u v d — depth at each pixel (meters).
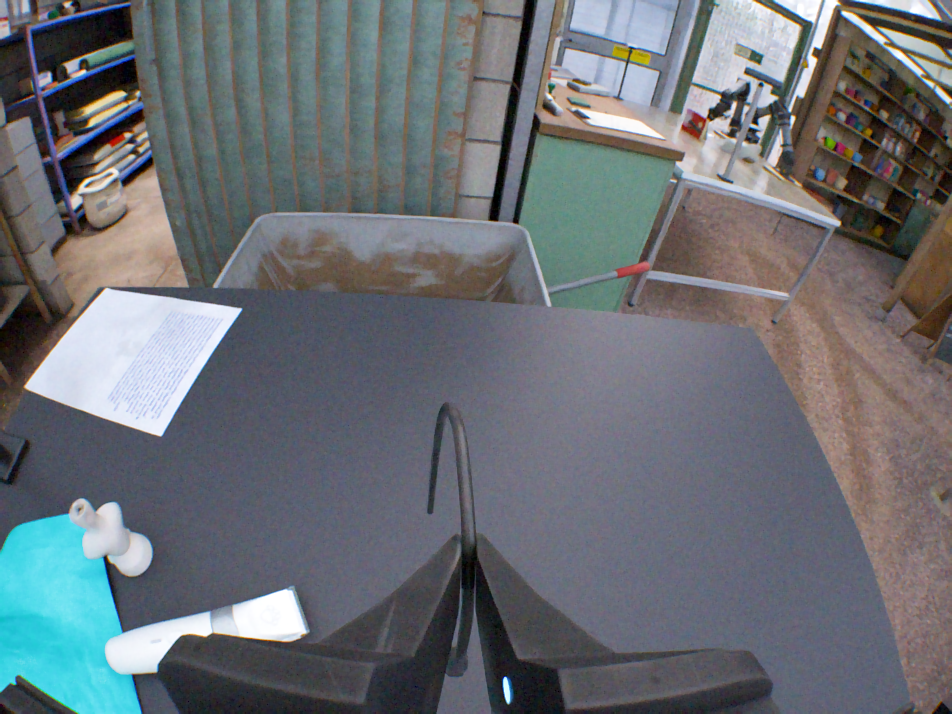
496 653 0.075
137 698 0.214
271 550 0.336
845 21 2.462
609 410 0.501
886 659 0.276
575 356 0.559
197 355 0.475
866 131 3.105
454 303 0.602
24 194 1.146
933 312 2.195
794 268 2.902
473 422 0.466
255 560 0.327
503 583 0.085
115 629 0.246
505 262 1.368
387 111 1.130
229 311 0.535
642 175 1.350
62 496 0.313
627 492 0.425
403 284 1.385
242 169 1.206
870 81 2.665
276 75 1.003
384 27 0.953
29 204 1.192
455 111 1.148
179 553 0.314
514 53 1.067
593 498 0.417
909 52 2.234
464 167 1.330
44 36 1.450
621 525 0.398
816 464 0.475
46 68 1.570
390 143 1.204
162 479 0.359
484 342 0.555
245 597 0.302
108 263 1.884
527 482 0.422
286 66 0.995
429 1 0.906
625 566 0.368
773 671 0.289
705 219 3.181
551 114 1.292
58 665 0.182
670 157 1.279
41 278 1.382
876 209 3.676
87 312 0.494
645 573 0.364
